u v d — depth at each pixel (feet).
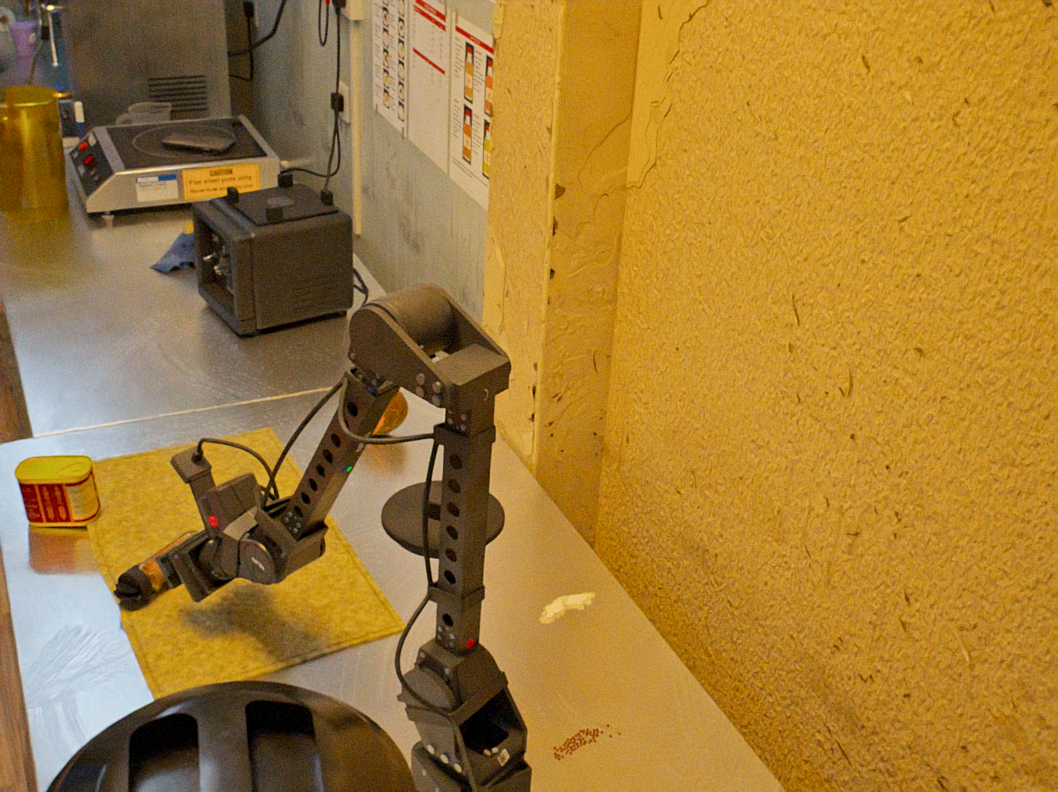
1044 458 3.872
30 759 8.168
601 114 5.769
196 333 7.691
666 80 5.521
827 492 4.927
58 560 5.709
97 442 6.577
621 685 5.172
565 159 5.801
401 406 6.636
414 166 8.679
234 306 7.546
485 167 7.514
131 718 3.001
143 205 9.213
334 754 2.880
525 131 5.999
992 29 3.790
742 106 5.037
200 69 10.579
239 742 2.884
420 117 8.402
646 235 5.912
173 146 9.540
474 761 4.316
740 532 5.566
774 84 4.822
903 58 4.158
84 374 7.190
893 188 4.302
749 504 5.461
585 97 5.696
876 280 4.459
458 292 8.282
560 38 5.532
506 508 6.232
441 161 8.177
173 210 9.382
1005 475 4.034
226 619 5.391
